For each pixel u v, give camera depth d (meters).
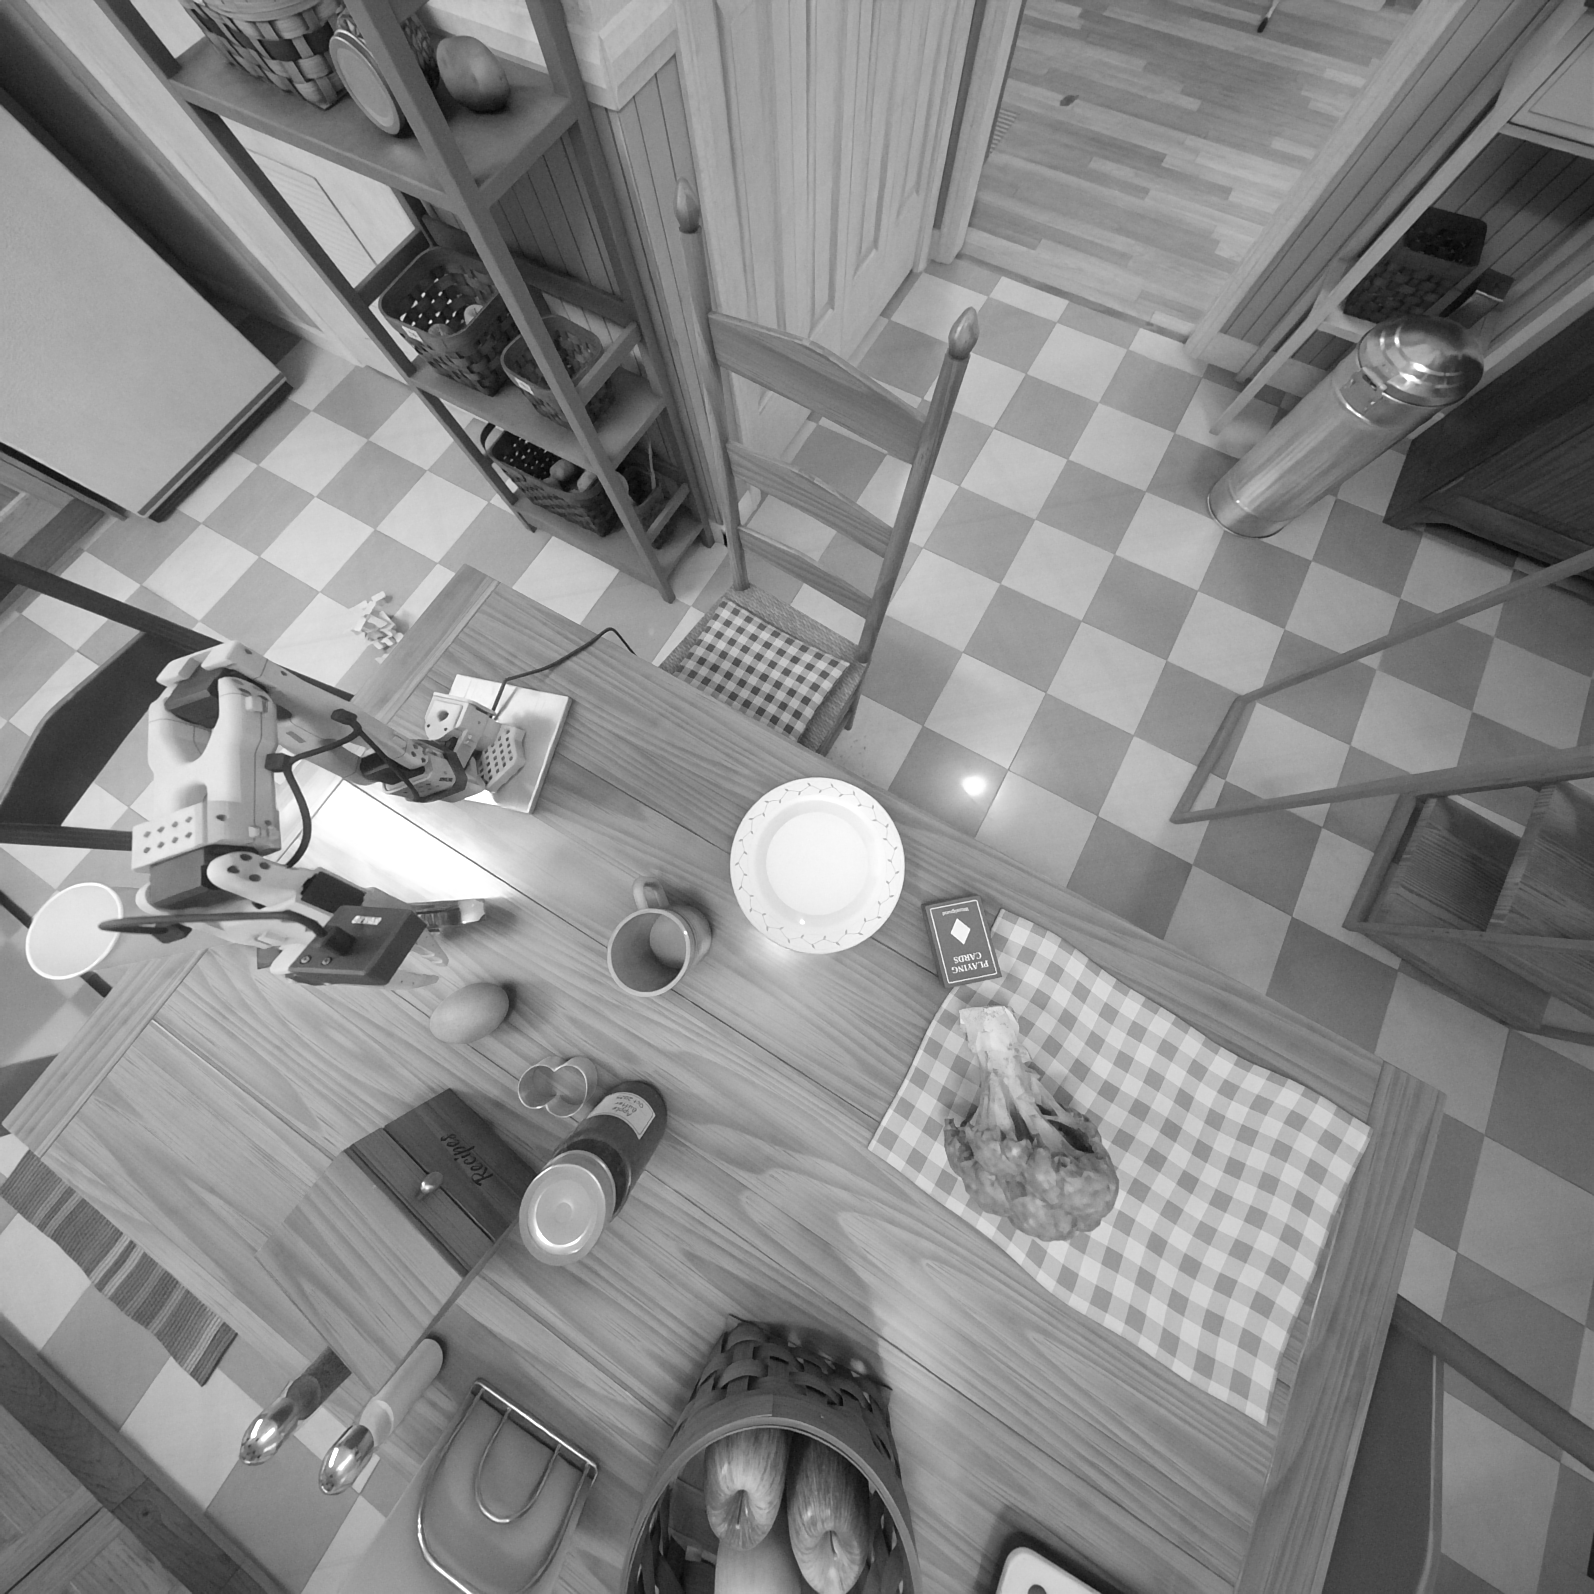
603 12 0.572
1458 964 1.092
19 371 1.186
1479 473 1.227
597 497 1.226
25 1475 0.882
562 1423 0.397
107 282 1.230
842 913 0.475
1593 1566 0.910
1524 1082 1.094
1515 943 0.886
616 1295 0.416
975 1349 0.402
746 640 0.851
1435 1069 1.103
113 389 1.313
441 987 0.476
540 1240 0.317
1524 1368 0.978
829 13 0.867
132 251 1.239
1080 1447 0.387
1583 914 0.932
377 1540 0.311
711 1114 0.446
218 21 0.573
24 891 1.262
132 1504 0.940
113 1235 1.078
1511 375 1.270
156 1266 1.061
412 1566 0.308
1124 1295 0.407
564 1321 0.413
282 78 0.603
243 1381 1.016
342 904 0.280
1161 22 1.988
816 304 1.280
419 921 0.270
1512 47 0.956
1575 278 1.135
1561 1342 0.986
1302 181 1.206
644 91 0.652
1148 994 0.462
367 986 0.314
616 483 0.997
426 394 1.063
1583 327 1.146
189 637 0.614
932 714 1.323
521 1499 0.357
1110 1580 0.369
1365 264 1.095
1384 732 1.286
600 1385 0.402
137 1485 0.960
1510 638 1.340
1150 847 1.230
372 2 0.445
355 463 1.558
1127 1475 0.382
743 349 0.508
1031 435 1.529
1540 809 0.988
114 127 1.204
